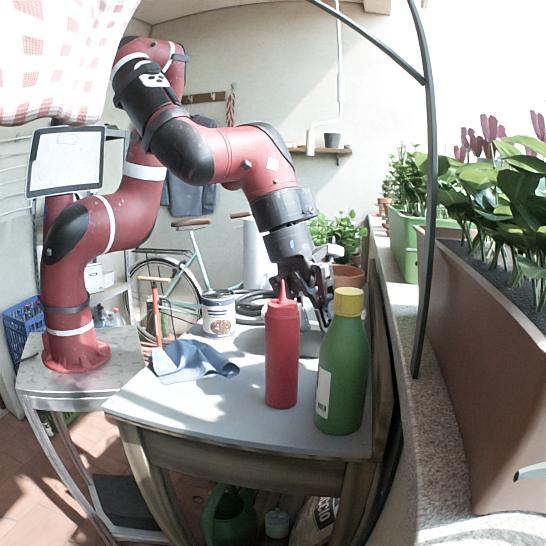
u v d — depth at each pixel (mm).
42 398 645
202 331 924
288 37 2429
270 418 576
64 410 675
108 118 2393
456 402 308
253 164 573
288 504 1071
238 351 820
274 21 2411
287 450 507
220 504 922
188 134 507
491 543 136
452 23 2092
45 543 797
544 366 127
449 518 172
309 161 2613
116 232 781
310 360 784
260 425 557
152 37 2593
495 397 198
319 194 2649
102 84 254
